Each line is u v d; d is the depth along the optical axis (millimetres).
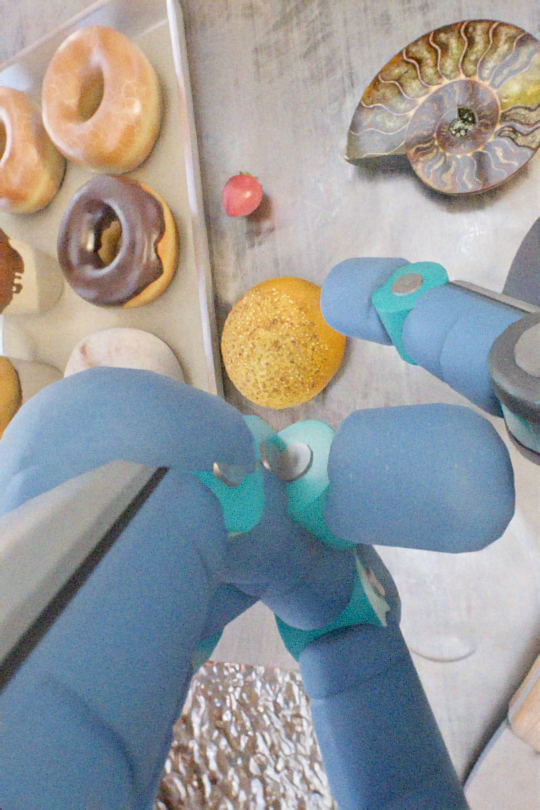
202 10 253
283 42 231
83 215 242
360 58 213
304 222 225
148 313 261
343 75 217
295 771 222
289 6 230
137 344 227
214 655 244
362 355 211
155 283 235
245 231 239
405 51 190
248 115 240
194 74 255
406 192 203
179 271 252
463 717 190
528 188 182
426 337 55
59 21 304
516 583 182
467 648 189
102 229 251
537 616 178
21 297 265
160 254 229
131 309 267
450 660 192
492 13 189
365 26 213
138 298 239
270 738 228
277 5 233
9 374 242
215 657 243
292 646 54
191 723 249
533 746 164
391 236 206
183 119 230
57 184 288
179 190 253
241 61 242
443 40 183
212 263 248
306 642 53
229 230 244
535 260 87
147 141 248
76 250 244
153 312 260
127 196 226
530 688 169
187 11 258
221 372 244
